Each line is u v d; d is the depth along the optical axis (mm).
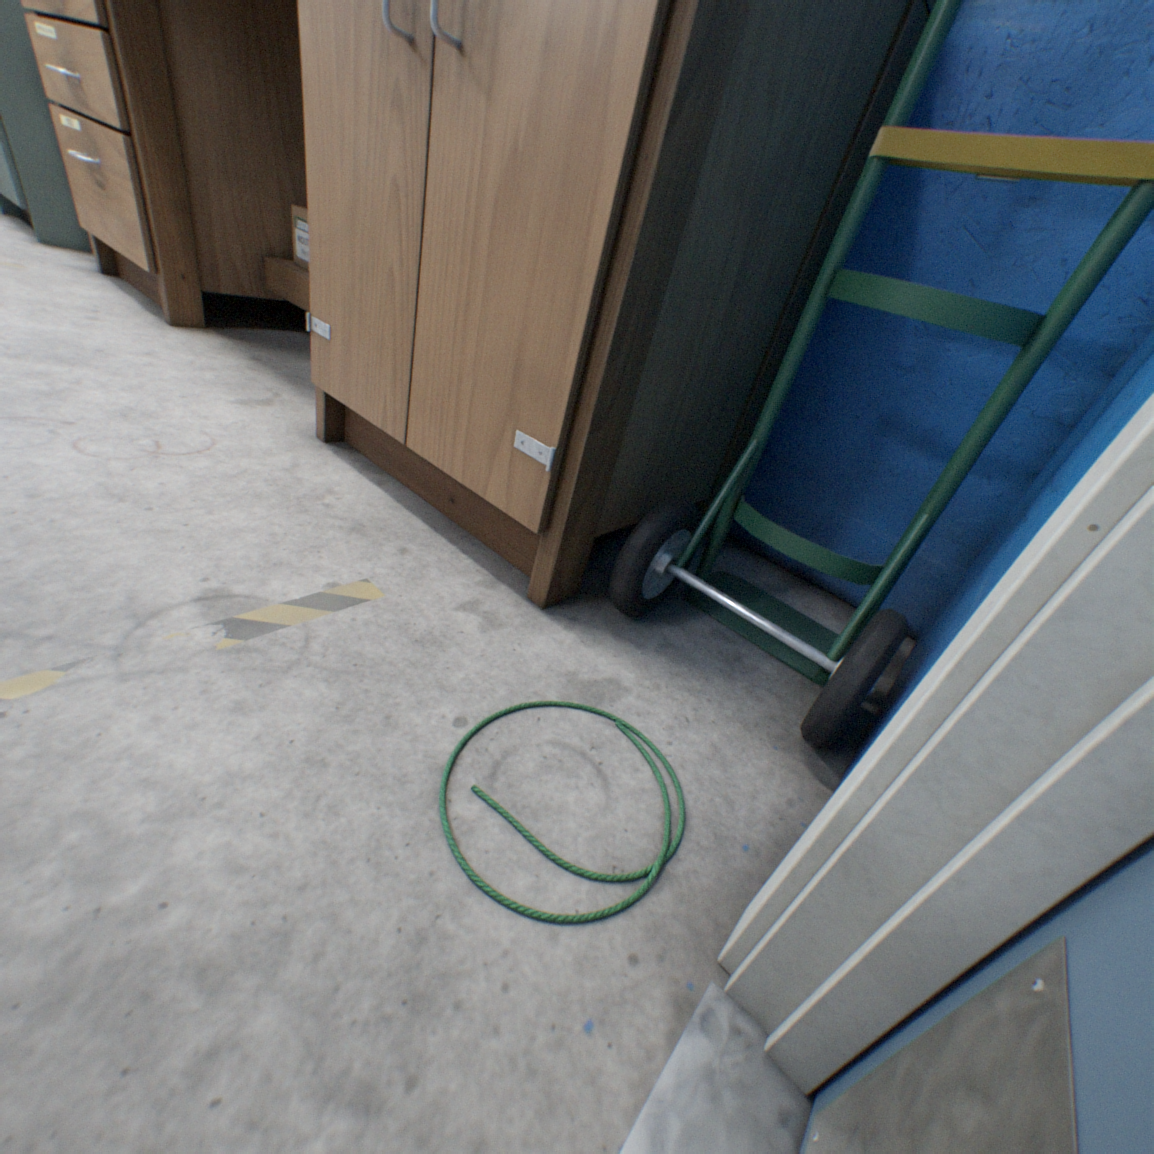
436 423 855
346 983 394
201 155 1447
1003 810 280
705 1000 439
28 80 1785
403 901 447
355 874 455
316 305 994
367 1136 337
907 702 354
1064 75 755
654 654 811
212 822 464
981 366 875
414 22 678
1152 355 553
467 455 826
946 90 827
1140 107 723
